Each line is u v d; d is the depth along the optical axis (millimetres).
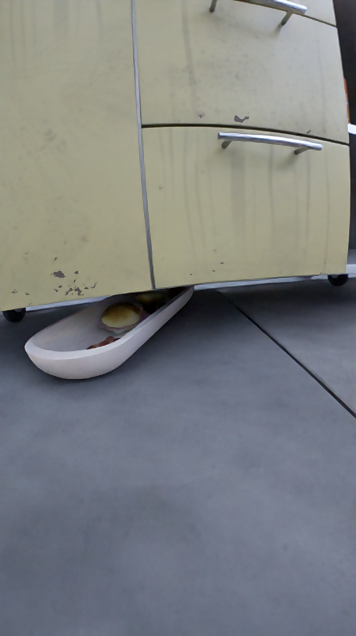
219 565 140
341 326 554
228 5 218
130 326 564
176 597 118
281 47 254
